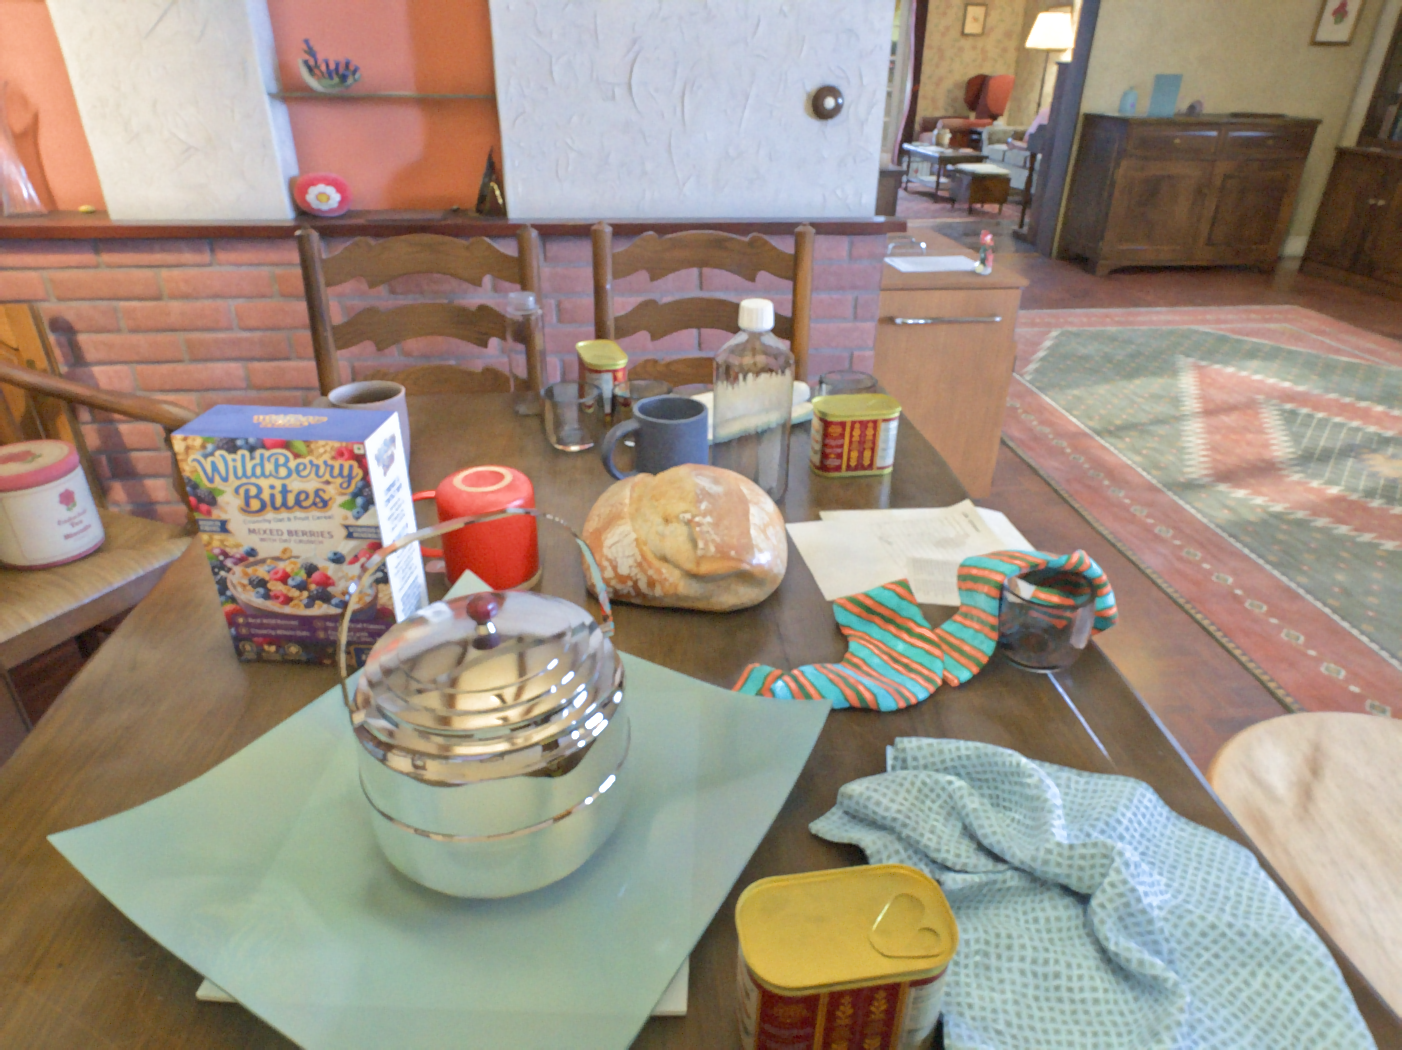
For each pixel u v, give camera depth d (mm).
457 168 1893
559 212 1848
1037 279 5435
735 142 1824
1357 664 1972
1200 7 5400
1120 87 5566
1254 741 861
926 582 829
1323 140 5875
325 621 683
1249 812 779
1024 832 531
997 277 2191
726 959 481
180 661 708
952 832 544
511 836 458
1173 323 4541
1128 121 5111
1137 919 468
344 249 1410
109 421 1922
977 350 2239
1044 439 3120
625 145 1802
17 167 1796
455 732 438
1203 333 4381
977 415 2326
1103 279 5463
